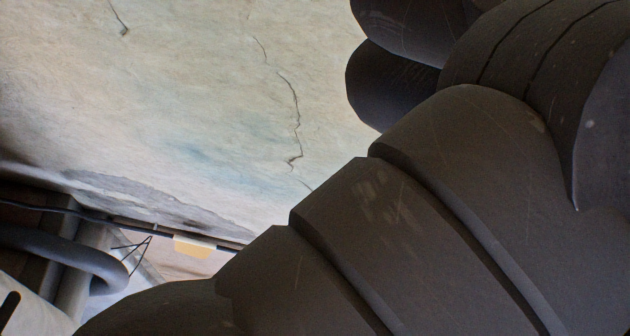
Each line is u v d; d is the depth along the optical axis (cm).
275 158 88.3
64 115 91.4
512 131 6.5
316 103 74.0
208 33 66.9
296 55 66.9
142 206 116.7
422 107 7.3
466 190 6.3
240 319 6.4
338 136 79.3
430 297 6.2
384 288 6.2
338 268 6.4
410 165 6.7
